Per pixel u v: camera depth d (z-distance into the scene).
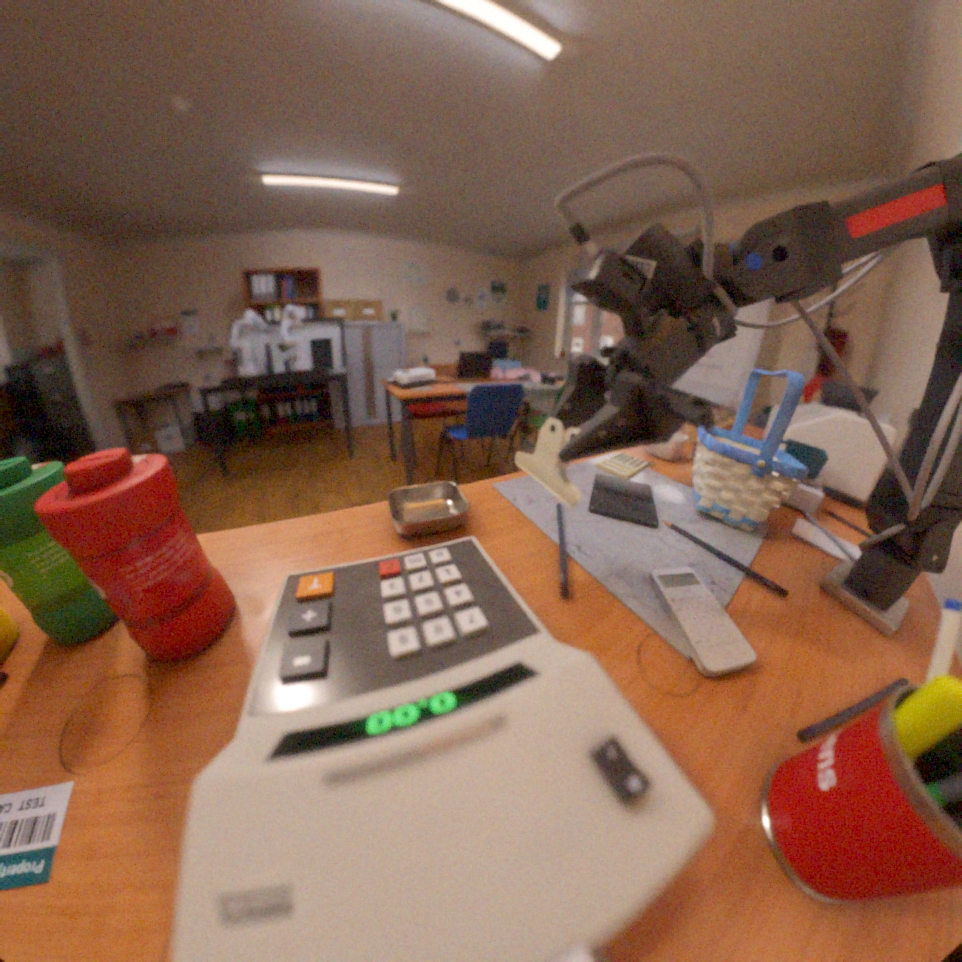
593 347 3.340
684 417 0.142
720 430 0.398
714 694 0.126
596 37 0.554
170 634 0.120
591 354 3.394
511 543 0.304
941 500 0.083
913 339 0.373
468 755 0.076
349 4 0.423
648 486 0.413
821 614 0.155
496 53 0.696
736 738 0.095
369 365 3.103
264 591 0.209
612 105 0.911
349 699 0.109
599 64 0.683
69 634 0.093
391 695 0.114
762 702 0.109
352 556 0.270
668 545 0.284
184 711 0.098
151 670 0.112
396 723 0.090
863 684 0.086
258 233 2.292
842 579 0.170
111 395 1.800
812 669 0.115
